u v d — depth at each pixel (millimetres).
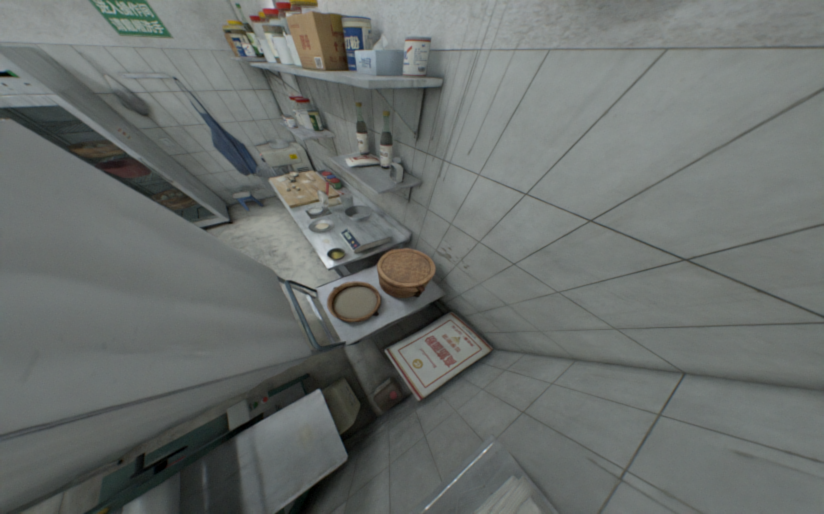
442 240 996
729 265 315
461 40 429
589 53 304
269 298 795
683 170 297
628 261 419
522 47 359
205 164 2250
